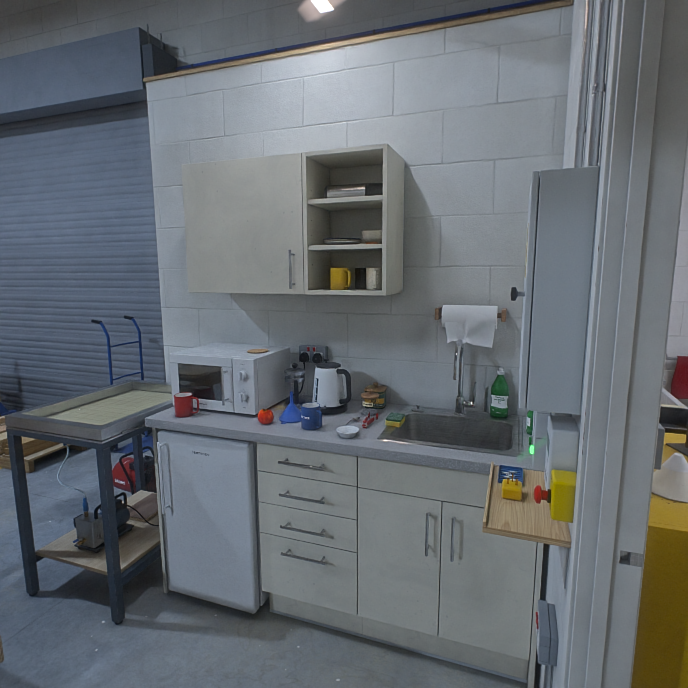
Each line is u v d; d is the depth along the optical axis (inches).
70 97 161.42
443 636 70.77
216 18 151.02
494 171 78.84
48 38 175.64
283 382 91.92
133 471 120.85
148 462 122.42
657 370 33.15
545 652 49.00
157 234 104.76
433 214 83.35
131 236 174.13
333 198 77.48
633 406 34.02
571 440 41.39
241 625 81.55
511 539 64.93
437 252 84.10
